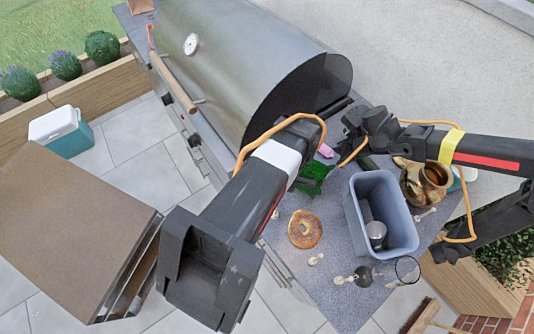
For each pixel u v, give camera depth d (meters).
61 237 0.962
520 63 0.427
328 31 0.862
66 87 1.610
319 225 0.592
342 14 0.764
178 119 1.185
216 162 0.730
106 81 1.787
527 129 0.475
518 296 0.918
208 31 0.656
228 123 0.619
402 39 0.639
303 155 0.329
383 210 0.576
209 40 0.646
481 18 0.447
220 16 0.658
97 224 1.013
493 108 0.522
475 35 0.475
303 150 0.306
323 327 1.179
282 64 0.530
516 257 0.835
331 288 0.531
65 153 1.636
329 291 0.527
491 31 0.444
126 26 1.186
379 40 0.706
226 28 0.630
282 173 0.252
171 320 1.161
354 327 0.482
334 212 0.640
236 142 0.618
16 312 1.085
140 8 1.261
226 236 0.171
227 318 0.174
